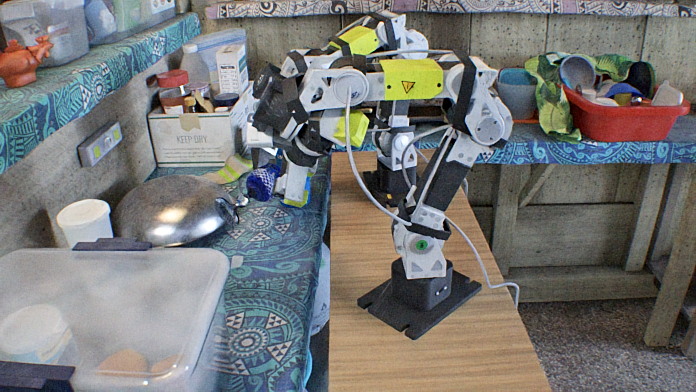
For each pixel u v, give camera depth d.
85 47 1.230
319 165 1.416
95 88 1.015
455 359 0.759
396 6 1.620
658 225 2.053
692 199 1.603
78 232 0.849
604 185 2.017
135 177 1.318
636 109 1.411
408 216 0.784
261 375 0.763
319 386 1.722
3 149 0.732
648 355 1.855
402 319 0.830
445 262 0.814
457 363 0.752
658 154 1.514
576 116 1.579
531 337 1.990
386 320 0.832
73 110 0.933
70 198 1.009
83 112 0.967
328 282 1.855
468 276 0.937
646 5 1.576
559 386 1.763
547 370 1.834
